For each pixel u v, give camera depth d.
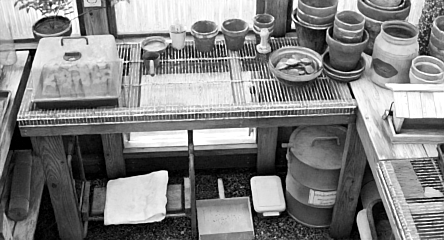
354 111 2.269
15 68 2.437
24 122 2.196
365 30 2.312
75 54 2.140
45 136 2.293
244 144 2.999
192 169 2.484
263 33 2.371
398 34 2.333
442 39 2.240
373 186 2.815
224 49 2.577
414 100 2.003
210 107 2.223
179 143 2.994
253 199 2.861
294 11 2.455
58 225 2.602
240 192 3.000
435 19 2.296
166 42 2.507
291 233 2.813
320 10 2.322
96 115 2.199
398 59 2.216
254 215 2.886
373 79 2.332
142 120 2.228
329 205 2.737
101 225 2.835
